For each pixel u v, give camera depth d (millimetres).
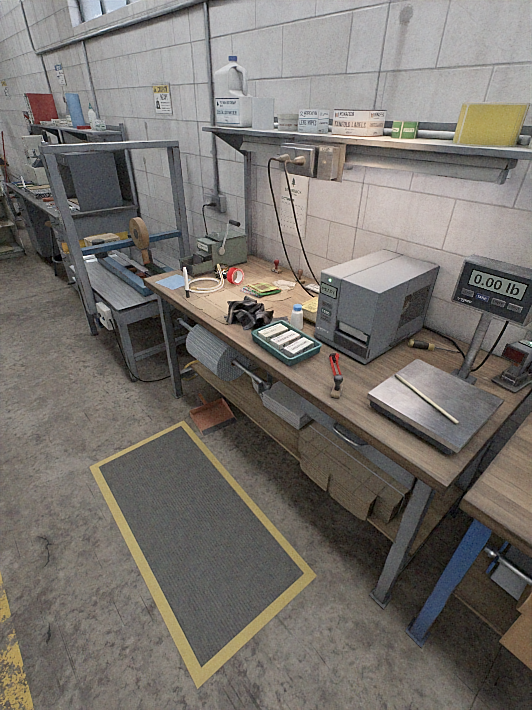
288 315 1743
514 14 1099
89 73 3359
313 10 1562
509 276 1042
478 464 1626
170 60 2416
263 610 1476
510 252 1331
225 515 1818
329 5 1504
